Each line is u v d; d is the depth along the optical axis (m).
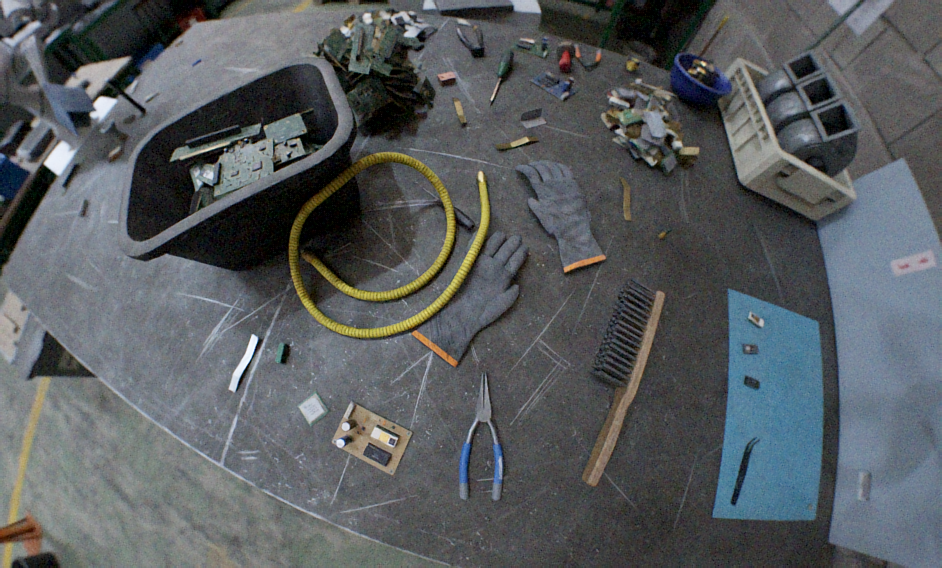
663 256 0.448
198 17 2.248
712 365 0.390
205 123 0.356
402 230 0.458
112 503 0.960
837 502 0.293
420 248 0.448
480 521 0.329
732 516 0.313
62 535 0.848
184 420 0.358
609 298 0.424
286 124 0.365
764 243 0.462
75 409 1.099
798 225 0.480
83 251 0.453
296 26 0.693
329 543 0.997
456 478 0.347
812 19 0.601
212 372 0.383
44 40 1.051
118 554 0.873
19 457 0.953
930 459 0.184
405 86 0.497
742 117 0.503
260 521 1.010
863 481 0.267
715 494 0.328
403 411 0.373
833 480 0.314
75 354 0.380
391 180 0.490
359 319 0.412
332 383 0.383
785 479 0.323
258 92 0.363
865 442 0.288
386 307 0.418
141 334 0.398
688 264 0.444
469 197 0.479
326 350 0.398
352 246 0.449
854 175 0.516
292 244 0.385
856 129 0.306
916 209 0.271
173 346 0.394
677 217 0.474
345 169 0.347
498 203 0.475
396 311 0.417
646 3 2.042
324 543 0.996
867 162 0.474
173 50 0.712
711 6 1.260
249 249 0.388
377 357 0.396
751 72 0.508
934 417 0.197
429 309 0.393
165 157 0.350
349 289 0.411
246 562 0.943
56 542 0.826
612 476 0.344
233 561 0.939
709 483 0.334
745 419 0.359
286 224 0.381
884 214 0.331
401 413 0.373
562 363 0.394
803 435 0.344
